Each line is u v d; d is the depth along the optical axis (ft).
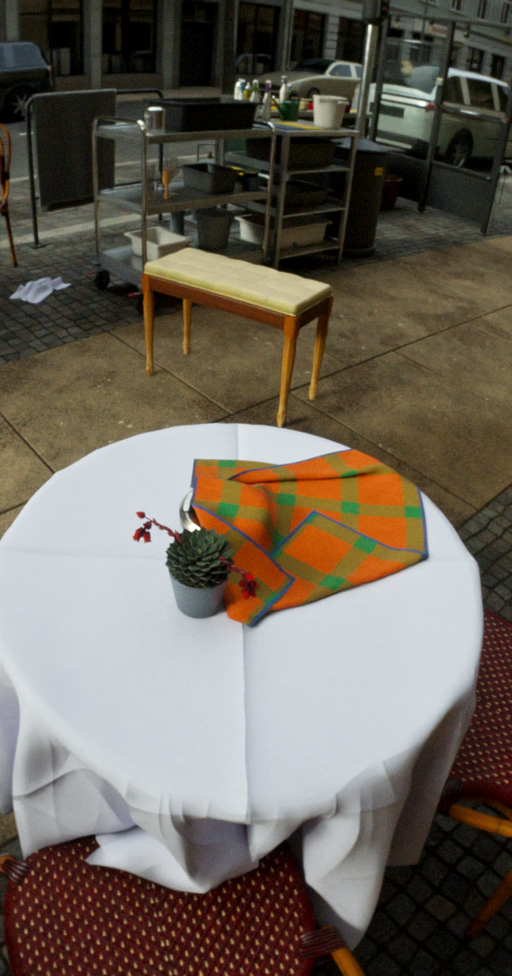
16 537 2.498
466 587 2.426
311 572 2.463
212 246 11.084
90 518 2.637
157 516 2.679
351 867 1.965
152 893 2.218
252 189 10.401
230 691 2.016
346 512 2.770
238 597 2.289
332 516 2.743
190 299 7.385
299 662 2.127
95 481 2.832
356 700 2.011
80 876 2.239
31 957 1.944
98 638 2.149
